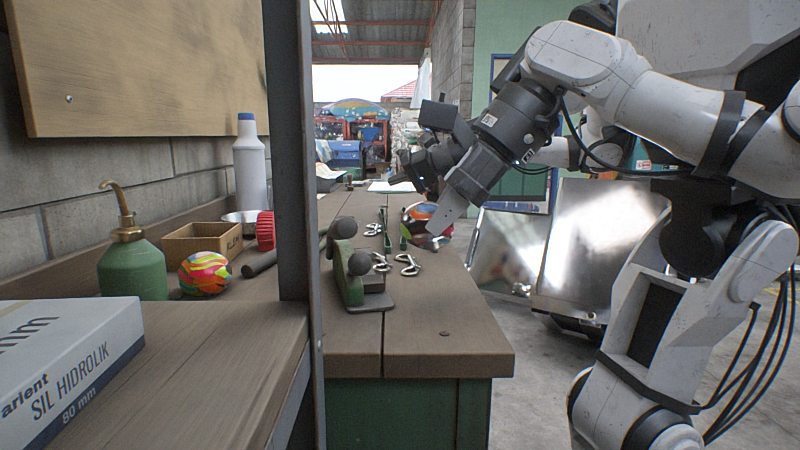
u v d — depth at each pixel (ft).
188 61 2.802
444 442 1.627
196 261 1.911
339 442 1.622
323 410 1.171
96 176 2.080
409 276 2.249
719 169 1.295
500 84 1.751
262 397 0.698
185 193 2.996
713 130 1.241
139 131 2.254
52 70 1.672
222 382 0.740
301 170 1.043
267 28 0.970
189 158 3.048
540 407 5.399
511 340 7.154
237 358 0.819
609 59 1.394
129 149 2.344
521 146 1.614
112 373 0.745
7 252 1.598
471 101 16.517
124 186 2.302
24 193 1.672
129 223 1.744
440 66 22.919
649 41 1.952
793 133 1.099
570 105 1.685
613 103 1.438
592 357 6.616
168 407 0.672
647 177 9.747
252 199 3.520
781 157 1.142
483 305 1.871
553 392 5.714
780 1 1.500
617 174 10.201
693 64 1.784
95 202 2.084
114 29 2.048
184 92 2.748
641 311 2.335
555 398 5.584
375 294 1.936
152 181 2.571
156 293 1.782
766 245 1.896
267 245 2.714
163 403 0.682
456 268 2.386
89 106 1.878
